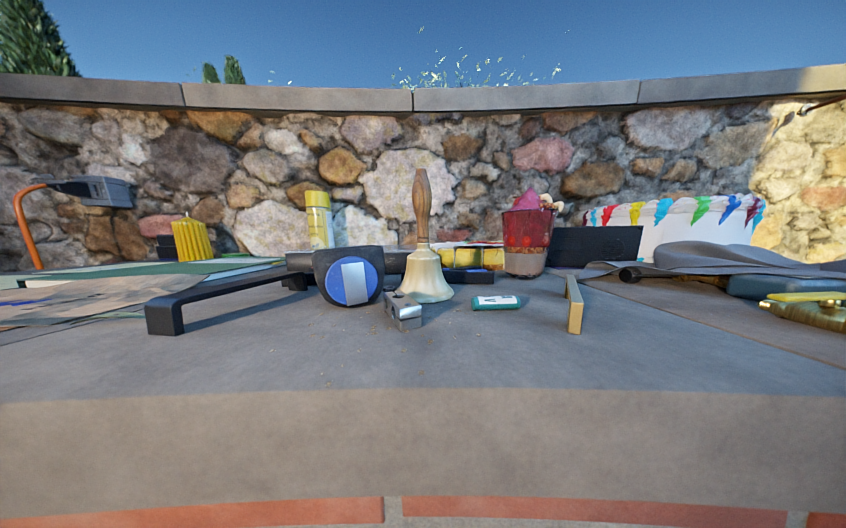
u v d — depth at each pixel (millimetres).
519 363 130
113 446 117
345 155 655
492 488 122
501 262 445
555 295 267
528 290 290
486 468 120
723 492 121
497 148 666
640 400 112
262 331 177
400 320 172
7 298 271
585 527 159
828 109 645
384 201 676
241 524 156
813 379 121
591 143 655
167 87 610
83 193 618
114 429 116
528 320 192
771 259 365
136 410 114
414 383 114
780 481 119
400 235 712
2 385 123
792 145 654
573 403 113
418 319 177
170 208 699
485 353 140
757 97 621
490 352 141
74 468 119
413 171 657
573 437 116
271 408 114
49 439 116
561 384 113
